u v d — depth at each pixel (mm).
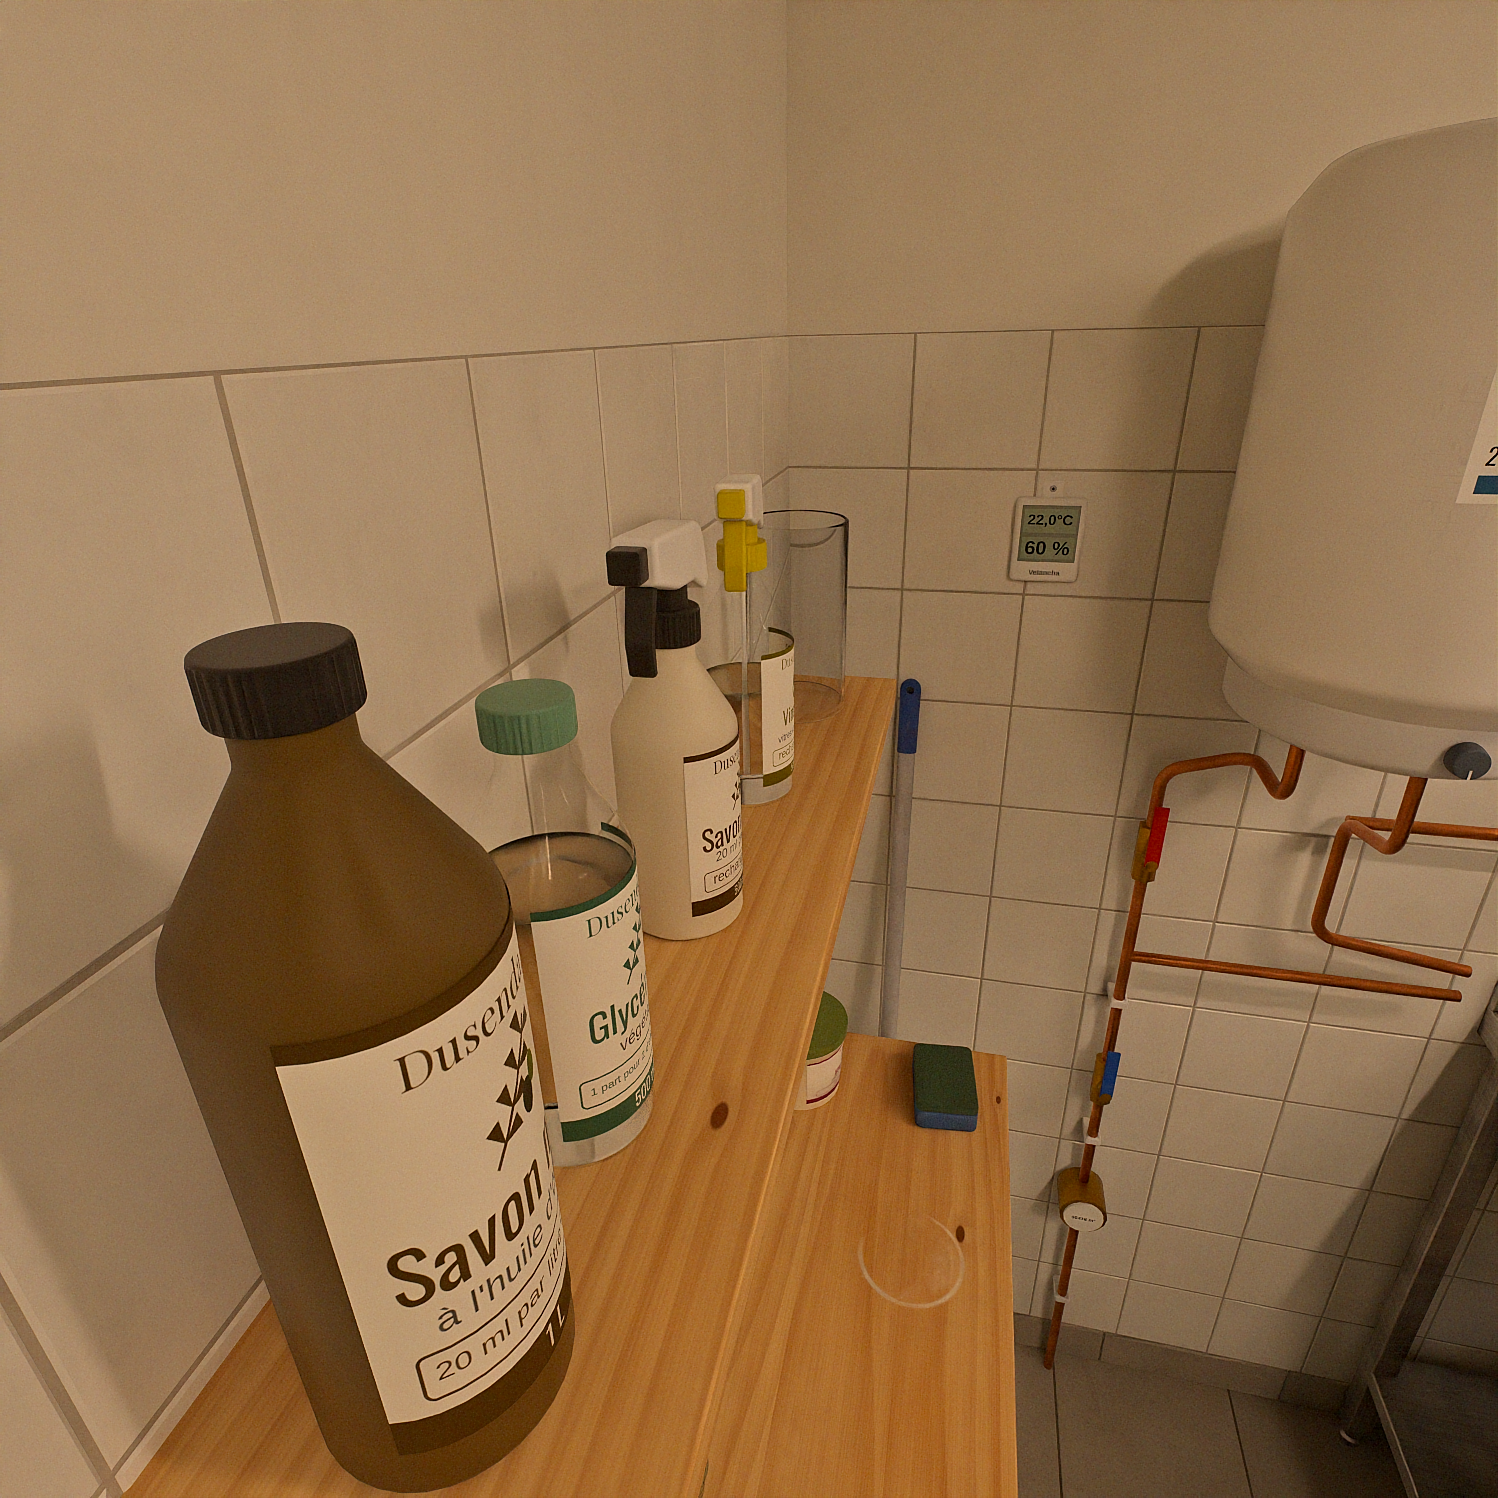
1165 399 1000
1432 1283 1343
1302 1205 1410
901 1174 911
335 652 197
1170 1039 1342
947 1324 774
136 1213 271
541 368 476
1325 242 713
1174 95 892
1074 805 1224
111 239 242
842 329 1050
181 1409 294
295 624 214
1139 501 1049
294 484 310
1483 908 1151
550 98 468
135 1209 270
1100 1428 1560
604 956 339
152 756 263
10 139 215
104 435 241
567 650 535
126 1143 265
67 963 243
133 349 250
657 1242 347
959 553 1122
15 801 226
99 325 240
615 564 402
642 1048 376
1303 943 1229
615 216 559
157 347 258
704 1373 303
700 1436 287
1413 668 730
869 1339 764
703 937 521
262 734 192
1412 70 844
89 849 246
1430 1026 1235
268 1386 302
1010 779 1230
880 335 1041
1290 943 1233
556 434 499
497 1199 244
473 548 425
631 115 571
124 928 259
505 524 452
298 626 213
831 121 968
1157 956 1250
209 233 271
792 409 1097
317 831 201
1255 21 856
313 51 306
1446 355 654
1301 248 742
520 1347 268
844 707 830
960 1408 714
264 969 195
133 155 246
